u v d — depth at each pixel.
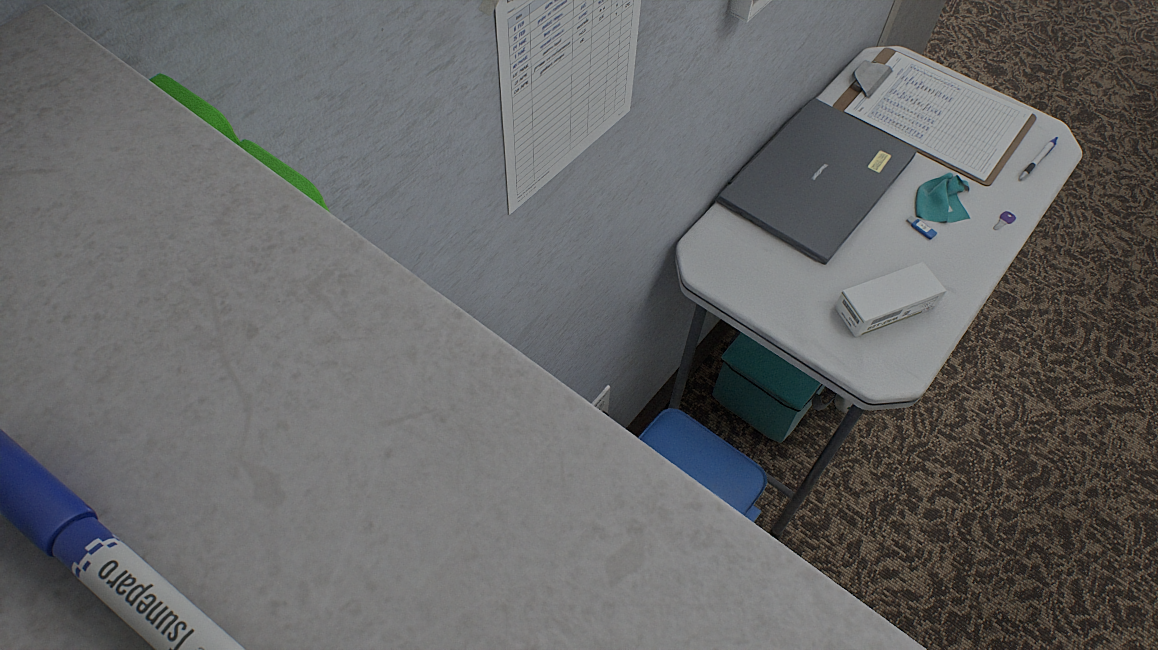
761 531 0.223
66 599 0.211
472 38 0.680
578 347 1.323
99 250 0.271
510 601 0.212
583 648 0.206
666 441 1.565
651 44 0.941
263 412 0.240
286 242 0.274
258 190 0.286
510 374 0.248
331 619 0.209
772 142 1.489
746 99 1.306
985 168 1.479
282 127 0.569
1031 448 1.998
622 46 0.886
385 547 0.219
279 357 0.250
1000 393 2.078
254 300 0.261
